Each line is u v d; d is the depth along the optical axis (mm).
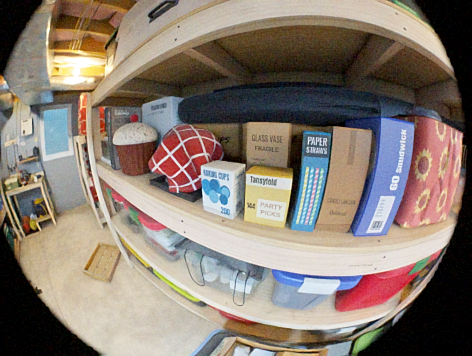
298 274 293
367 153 203
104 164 800
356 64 362
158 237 694
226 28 244
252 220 330
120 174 635
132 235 843
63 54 574
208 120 678
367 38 213
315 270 228
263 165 379
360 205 227
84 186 2064
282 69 671
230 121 641
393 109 447
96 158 899
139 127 615
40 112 990
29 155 806
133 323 401
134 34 432
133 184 531
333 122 441
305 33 320
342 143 229
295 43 395
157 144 816
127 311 504
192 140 454
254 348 206
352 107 378
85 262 807
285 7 175
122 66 454
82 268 697
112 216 1007
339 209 243
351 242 200
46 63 338
